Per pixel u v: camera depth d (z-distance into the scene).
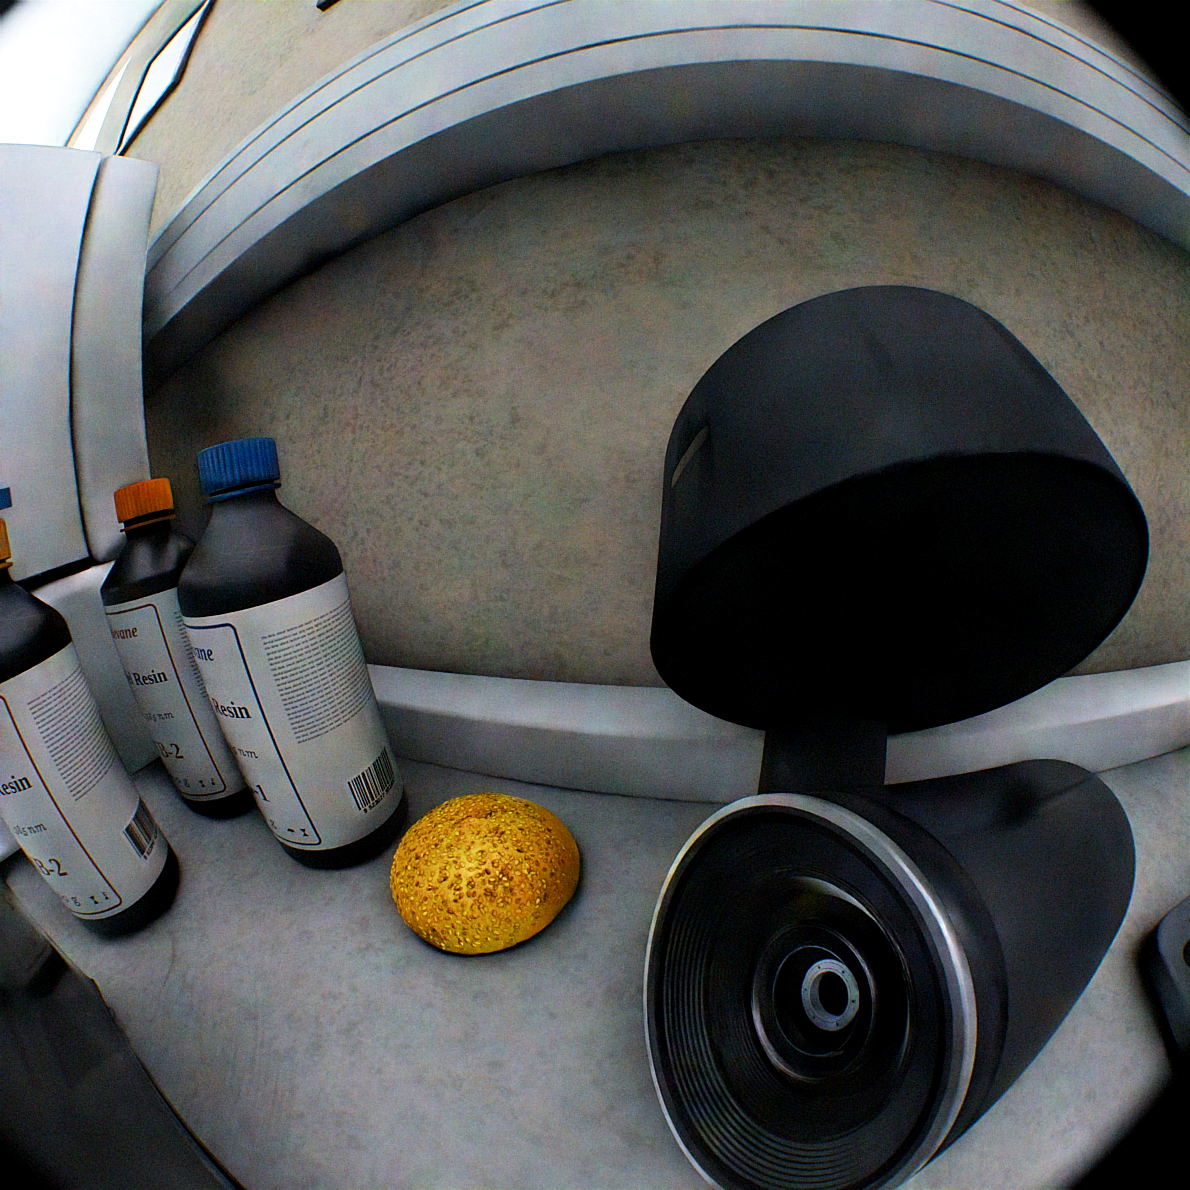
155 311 0.223
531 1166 0.051
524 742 0.215
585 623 0.242
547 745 0.211
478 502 0.242
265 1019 0.088
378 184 0.160
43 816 0.083
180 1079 0.051
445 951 0.128
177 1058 0.059
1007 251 0.103
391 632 0.293
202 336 0.270
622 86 0.107
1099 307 0.083
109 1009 0.063
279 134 0.148
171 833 0.174
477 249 0.198
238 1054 0.071
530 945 0.131
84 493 0.184
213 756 0.186
